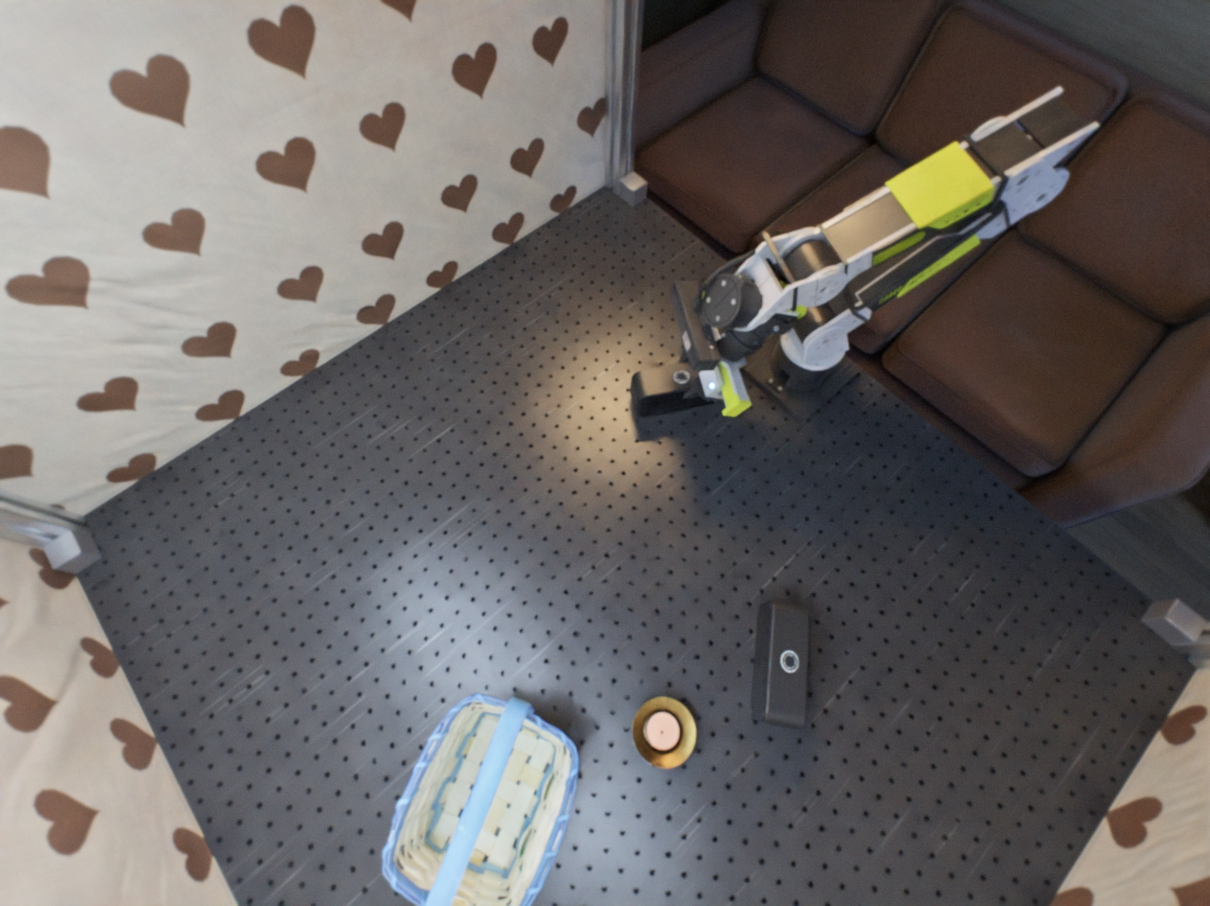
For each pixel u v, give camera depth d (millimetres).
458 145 759
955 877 604
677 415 837
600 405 843
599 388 855
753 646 701
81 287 571
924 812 629
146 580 731
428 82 668
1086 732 663
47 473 689
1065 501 1381
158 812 587
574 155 927
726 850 613
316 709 669
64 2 428
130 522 764
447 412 837
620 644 701
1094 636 708
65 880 462
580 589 729
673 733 637
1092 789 639
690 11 2176
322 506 775
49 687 579
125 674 684
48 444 664
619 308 922
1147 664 695
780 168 1732
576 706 672
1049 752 654
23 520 669
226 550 748
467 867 580
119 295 601
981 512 776
